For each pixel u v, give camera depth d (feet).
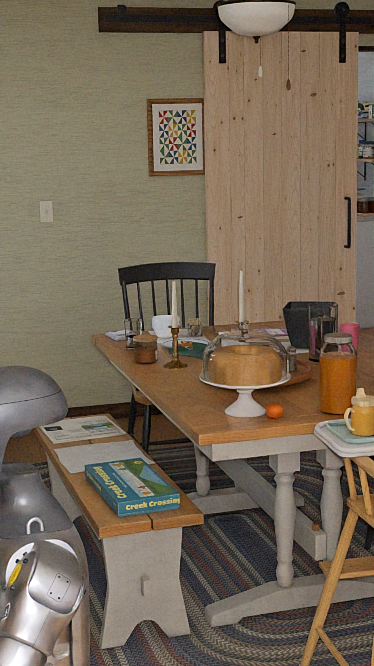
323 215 19.658
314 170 19.440
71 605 3.904
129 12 18.165
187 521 10.371
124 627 10.786
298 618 11.357
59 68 18.068
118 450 12.498
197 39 18.650
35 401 4.149
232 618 11.226
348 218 19.622
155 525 10.272
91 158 18.511
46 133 18.210
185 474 16.197
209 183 18.917
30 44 17.858
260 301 19.622
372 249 27.368
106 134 18.507
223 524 14.100
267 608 11.324
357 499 9.574
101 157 18.558
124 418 19.510
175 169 18.939
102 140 18.507
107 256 18.921
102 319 19.113
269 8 11.371
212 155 18.836
